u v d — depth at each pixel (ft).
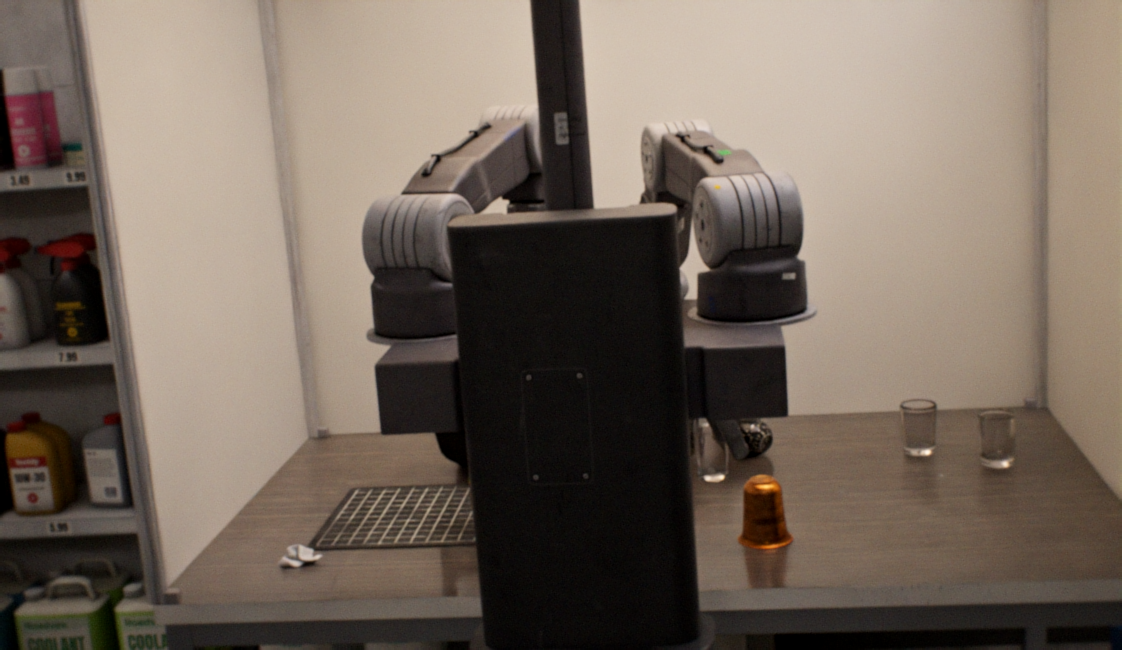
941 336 9.127
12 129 10.106
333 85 9.185
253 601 6.963
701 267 9.191
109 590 10.928
